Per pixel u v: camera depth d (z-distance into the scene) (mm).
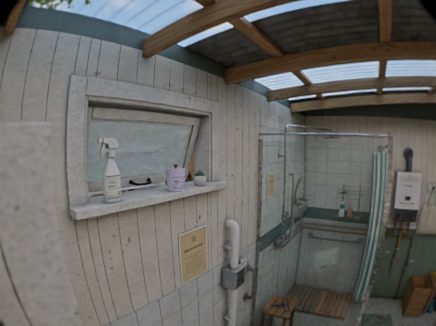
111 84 790
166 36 812
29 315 190
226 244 1520
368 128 2431
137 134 1041
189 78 1156
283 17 838
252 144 1737
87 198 756
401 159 2210
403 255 2198
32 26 477
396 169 2258
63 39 595
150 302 1003
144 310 970
